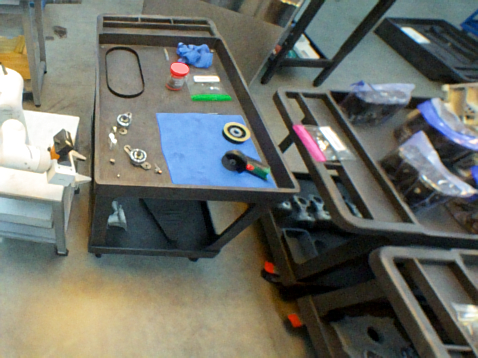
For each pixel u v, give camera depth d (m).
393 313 1.274
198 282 1.499
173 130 1.118
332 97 1.226
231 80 1.312
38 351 1.295
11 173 1.093
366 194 0.920
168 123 1.141
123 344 1.320
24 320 1.369
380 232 0.827
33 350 1.296
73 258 1.558
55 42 2.898
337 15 3.441
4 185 1.059
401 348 1.156
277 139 2.150
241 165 0.951
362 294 1.024
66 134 0.781
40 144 1.187
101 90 1.260
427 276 0.737
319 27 3.244
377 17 2.037
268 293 1.475
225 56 1.381
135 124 1.135
